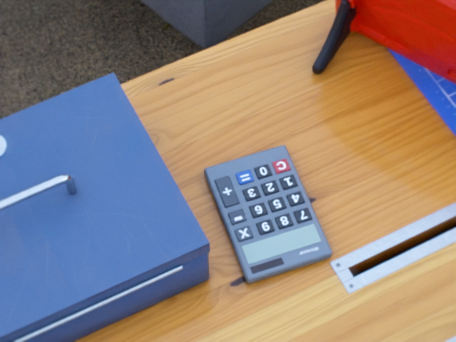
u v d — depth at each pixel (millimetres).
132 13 2412
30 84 2316
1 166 1218
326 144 1344
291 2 2427
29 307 1131
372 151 1339
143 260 1159
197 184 1315
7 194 1200
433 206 1300
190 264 1191
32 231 1176
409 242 1290
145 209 1190
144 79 1393
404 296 1241
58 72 2331
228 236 1280
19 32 2387
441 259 1264
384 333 1218
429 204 1301
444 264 1261
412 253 1267
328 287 1247
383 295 1241
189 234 1175
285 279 1252
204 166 1328
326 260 1264
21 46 2367
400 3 1294
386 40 1408
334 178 1319
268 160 1314
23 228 1178
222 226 1287
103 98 1264
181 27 1984
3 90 2308
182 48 2363
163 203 1194
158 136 1350
